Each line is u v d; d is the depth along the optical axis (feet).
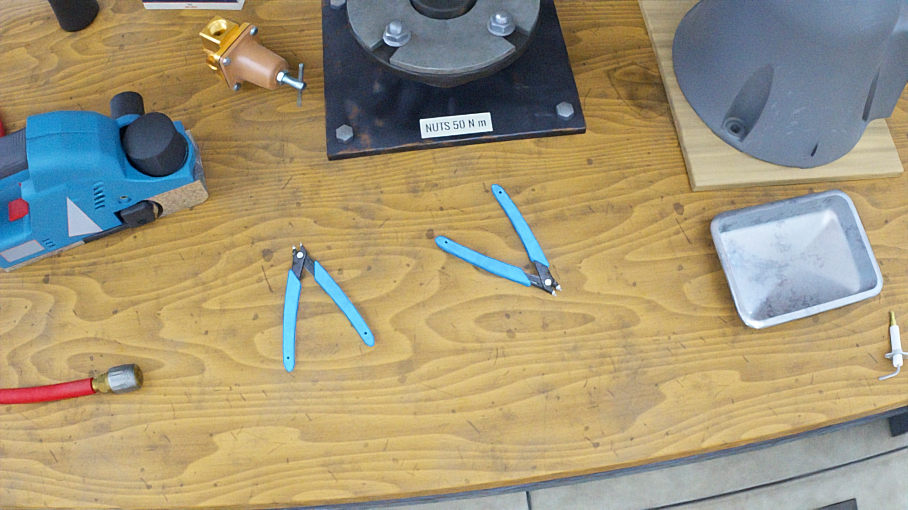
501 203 2.430
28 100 2.688
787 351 2.233
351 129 2.502
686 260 2.365
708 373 2.215
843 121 2.294
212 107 2.633
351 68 2.636
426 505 4.773
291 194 2.483
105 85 2.696
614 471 4.155
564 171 2.500
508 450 2.140
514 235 2.410
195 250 2.409
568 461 2.122
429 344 2.273
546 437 2.153
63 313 2.325
